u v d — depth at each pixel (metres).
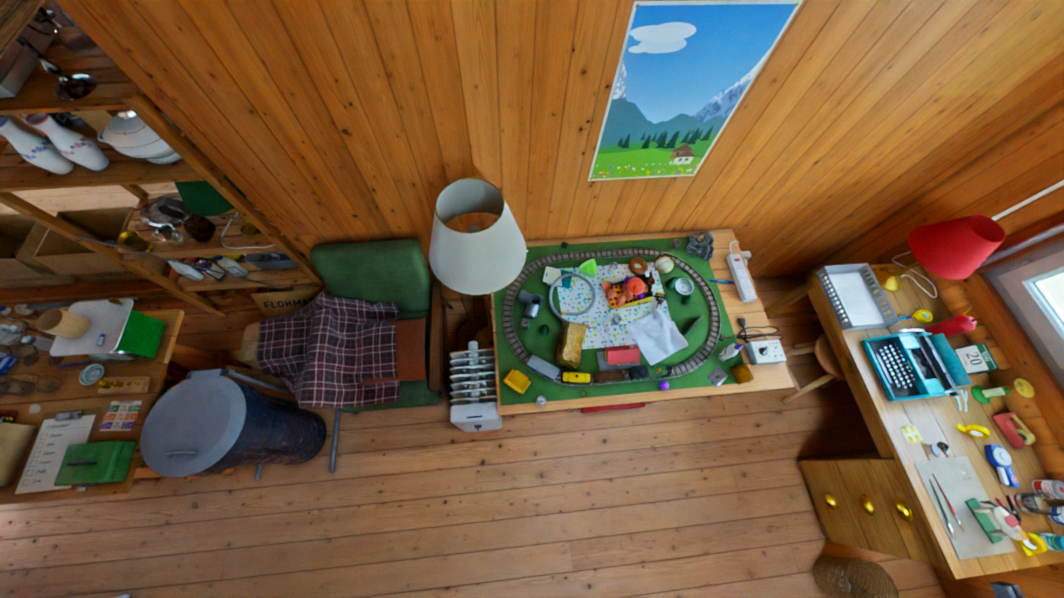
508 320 1.824
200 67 1.048
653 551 2.050
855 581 1.970
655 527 2.100
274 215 1.651
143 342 1.605
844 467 1.888
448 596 1.937
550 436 2.287
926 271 1.992
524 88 1.207
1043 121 1.518
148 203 1.982
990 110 1.474
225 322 2.528
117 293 2.129
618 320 1.816
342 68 1.091
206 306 2.382
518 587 1.963
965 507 1.510
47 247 1.932
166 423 1.464
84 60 1.205
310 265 2.111
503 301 1.866
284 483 2.132
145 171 1.420
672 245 2.014
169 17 0.930
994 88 1.375
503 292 1.891
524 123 1.332
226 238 1.918
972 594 1.877
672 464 2.242
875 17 1.097
